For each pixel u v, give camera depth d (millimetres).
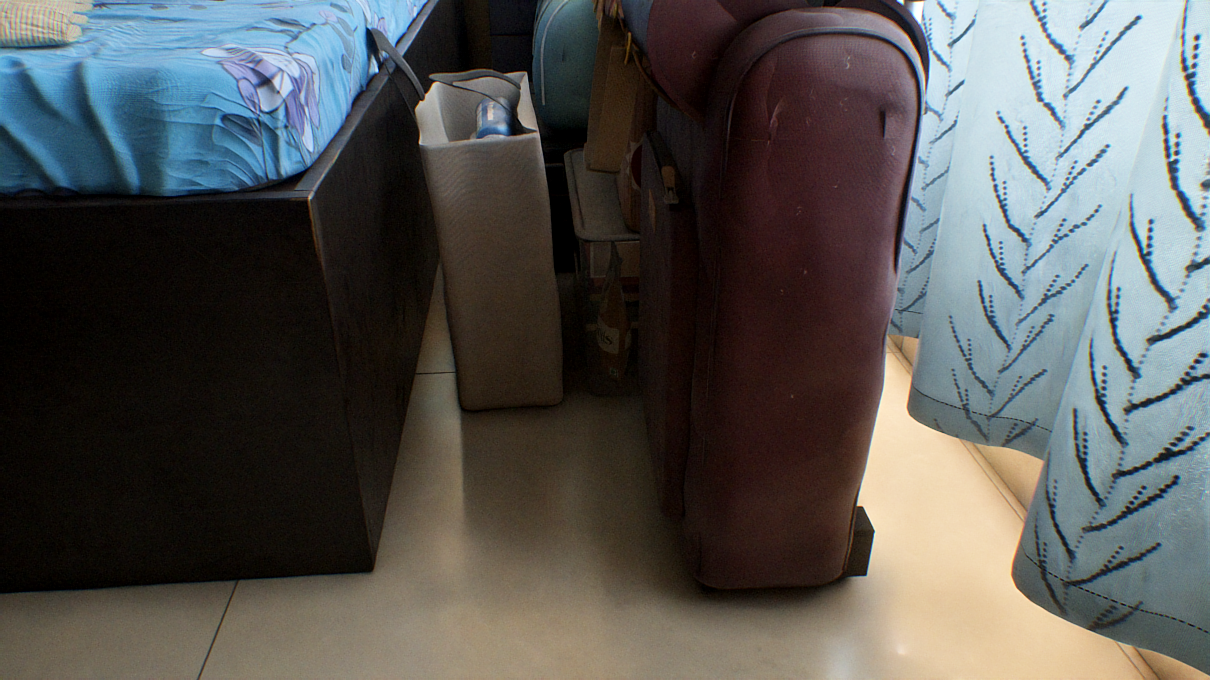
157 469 807
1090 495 585
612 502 982
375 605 847
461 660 787
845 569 828
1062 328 746
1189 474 544
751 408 725
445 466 1043
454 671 776
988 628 815
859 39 596
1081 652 789
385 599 853
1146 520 569
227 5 998
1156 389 535
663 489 817
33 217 687
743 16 622
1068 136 682
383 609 842
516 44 2127
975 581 868
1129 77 647
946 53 868
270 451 807
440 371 1242
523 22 2105
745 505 767
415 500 987
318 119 798
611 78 690
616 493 996
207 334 746
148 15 900
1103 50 649
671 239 705
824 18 601
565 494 995
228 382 770
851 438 741
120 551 848
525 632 815
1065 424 591
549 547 917
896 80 604
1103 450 569
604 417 1134
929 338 818
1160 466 551
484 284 1069
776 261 662
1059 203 706
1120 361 544
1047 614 829
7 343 736
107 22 891
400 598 854
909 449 1066
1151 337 526
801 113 612
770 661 783
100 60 698
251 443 801
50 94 665
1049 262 730
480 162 995
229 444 800
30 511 818
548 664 782
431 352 1291
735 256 663
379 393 957
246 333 748
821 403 725
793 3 617
